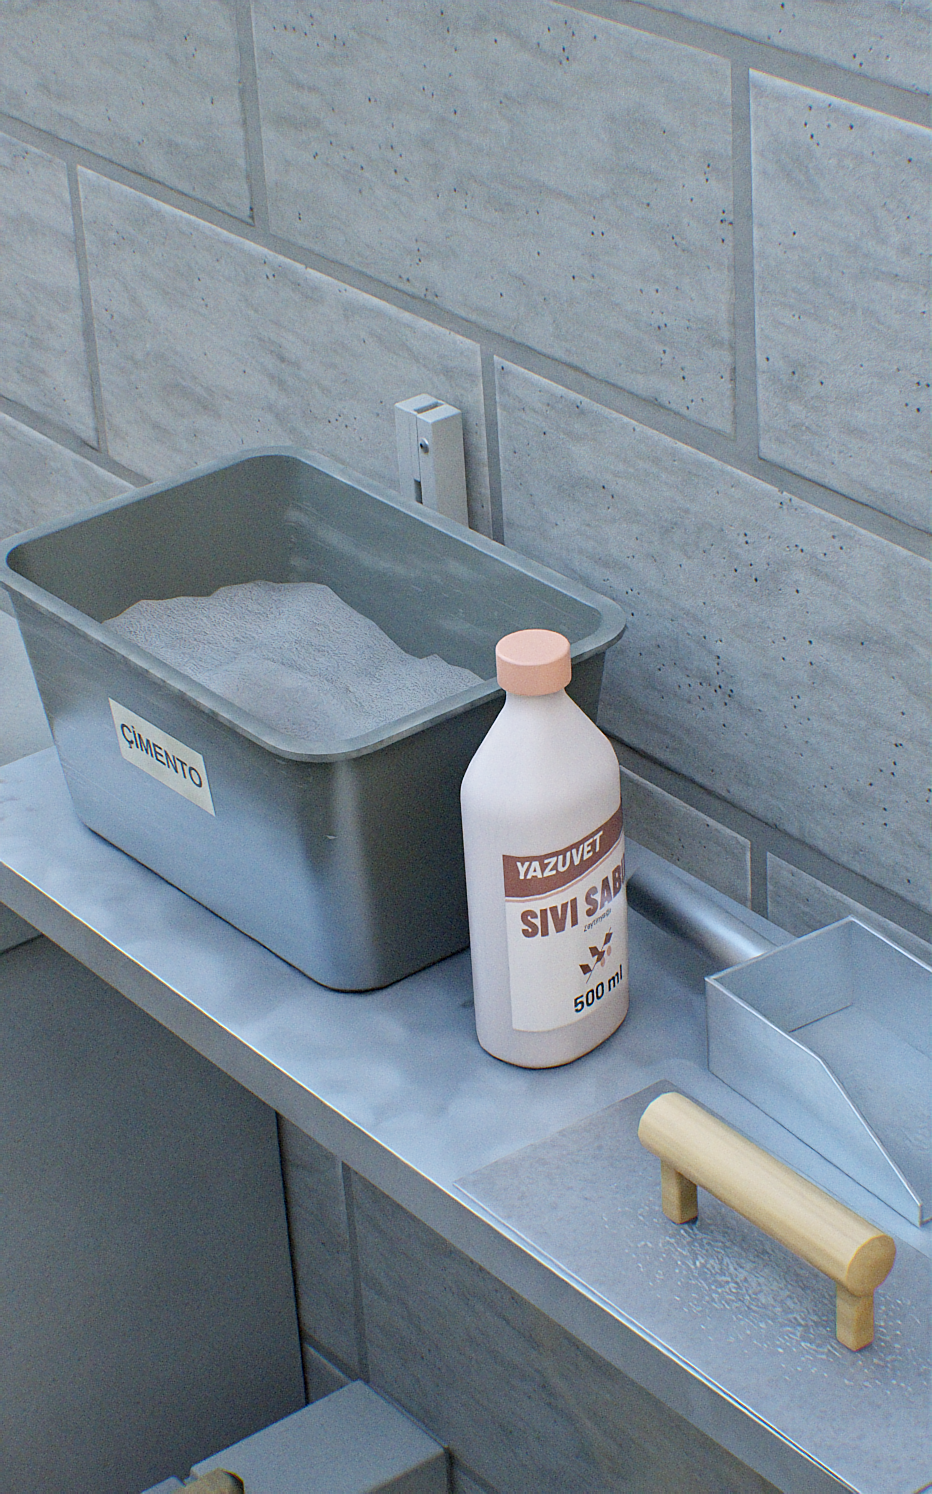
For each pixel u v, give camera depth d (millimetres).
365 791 1626
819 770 1710
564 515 1809
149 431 2131
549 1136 1588
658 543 1752
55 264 2158
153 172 2025
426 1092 1627
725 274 1637
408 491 1869
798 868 1753
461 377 1840
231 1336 2346
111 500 1840
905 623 1618
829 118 1538
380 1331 2298
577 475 1788
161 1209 2265
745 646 1723
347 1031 1673
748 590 1706
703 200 1631
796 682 1700
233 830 1700
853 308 1569
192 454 2098
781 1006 1636
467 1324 2198
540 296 1761
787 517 1662
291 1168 2322
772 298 1613
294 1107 1652
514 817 1569
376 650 1833
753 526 1685
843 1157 1552
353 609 1866
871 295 1557
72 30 2043
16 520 2320
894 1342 1450
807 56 1538
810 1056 1548
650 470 1736
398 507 1813
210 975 1722
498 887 1591
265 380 2001
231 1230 2310
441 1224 1575
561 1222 1533
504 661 1560
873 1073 1614
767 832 1764
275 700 1776
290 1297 2367
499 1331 2167
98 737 1778
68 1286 2240
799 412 1626
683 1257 1507
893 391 1567
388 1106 1619
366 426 1931
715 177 1618
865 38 1503
